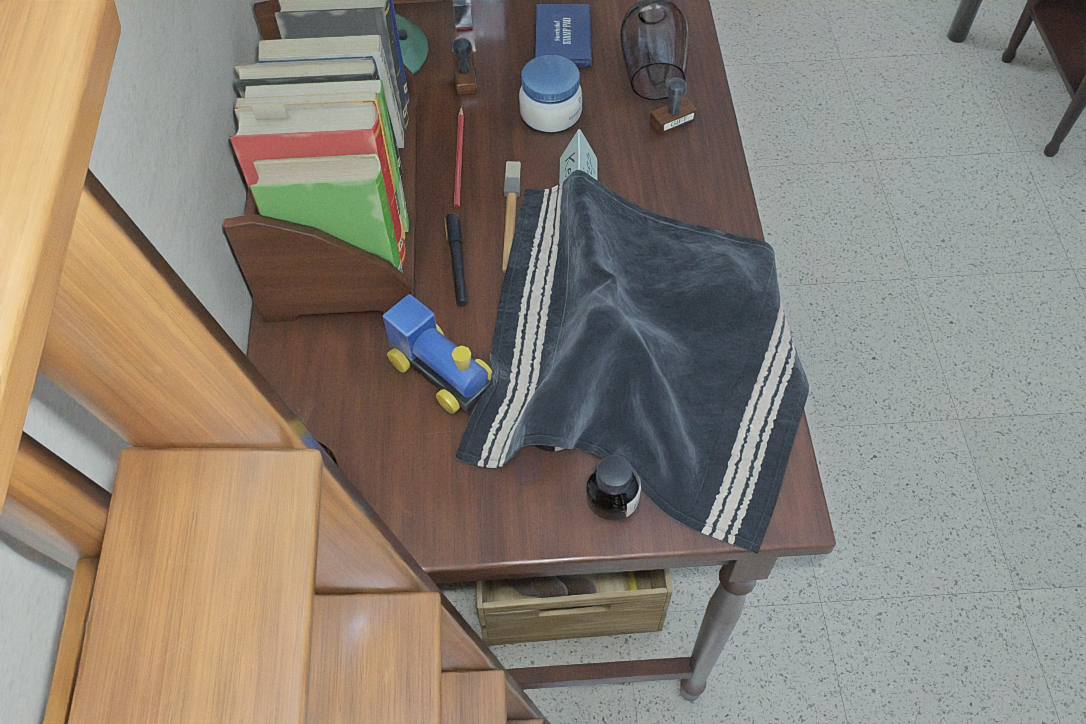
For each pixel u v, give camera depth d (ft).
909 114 7.708
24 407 0.778
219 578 1.495
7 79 0.883
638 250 3.832
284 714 1.404
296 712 1.408
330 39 3.481
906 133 7.600
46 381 2.208
